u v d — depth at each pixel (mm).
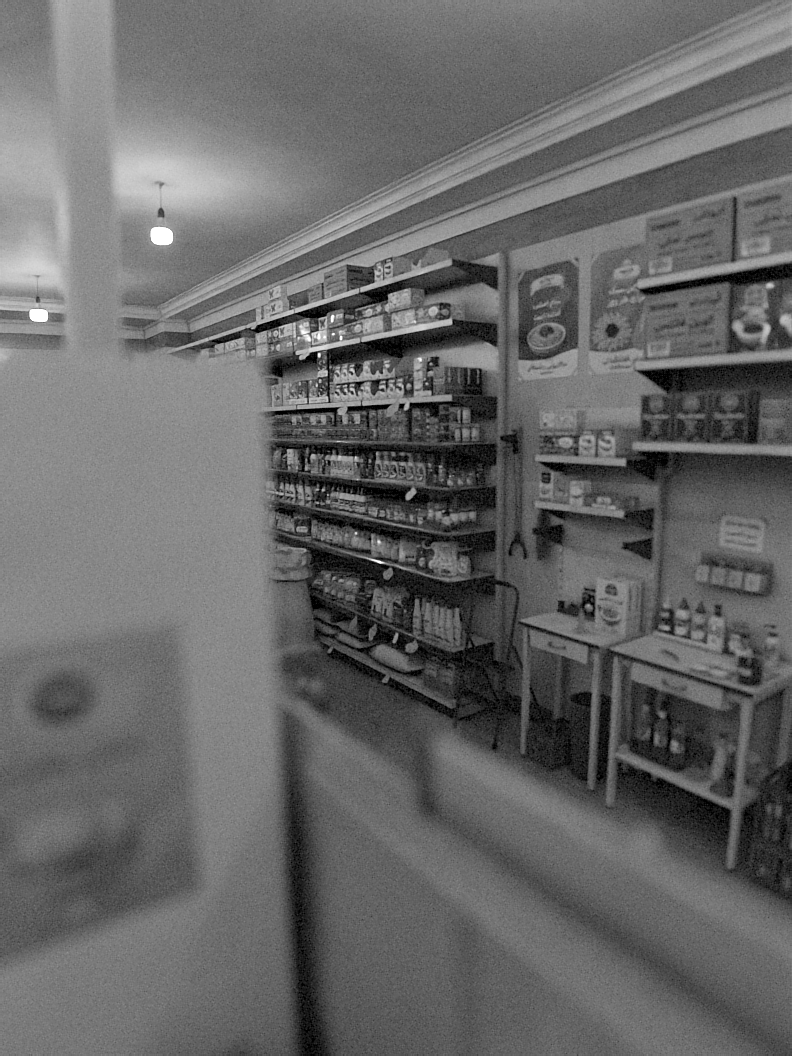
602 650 3283
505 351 4132
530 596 4164
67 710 787
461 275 4119
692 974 515
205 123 3306
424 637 4443
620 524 3502
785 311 2455
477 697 4050
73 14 1256
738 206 2551
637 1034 490
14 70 2701
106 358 769
